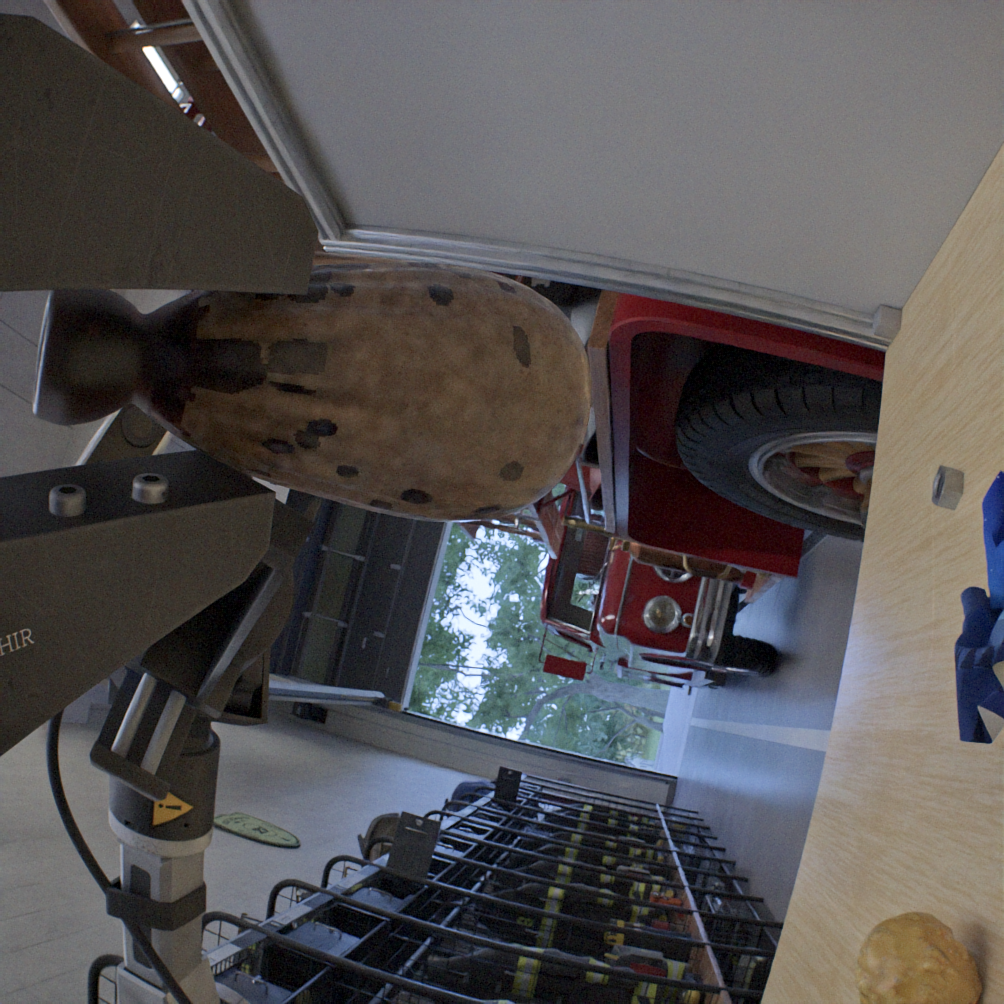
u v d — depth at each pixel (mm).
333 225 902
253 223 99
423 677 39667
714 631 4934
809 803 3771
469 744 11839
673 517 2828
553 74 617
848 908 596
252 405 118
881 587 757
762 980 3115
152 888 318
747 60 551
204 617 213
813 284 865
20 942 1932
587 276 913
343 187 853
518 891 3692
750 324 1166
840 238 764
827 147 632
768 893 4063
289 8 550
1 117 58
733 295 899
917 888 471
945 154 590
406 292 130
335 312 122
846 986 534
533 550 30742
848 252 784
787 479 2069
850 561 4148
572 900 3681
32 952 1916
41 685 92
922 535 659
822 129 611
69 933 2219
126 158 77
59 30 4051
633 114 653
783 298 897
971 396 587
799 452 2000
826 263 817
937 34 460
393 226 930
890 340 884
